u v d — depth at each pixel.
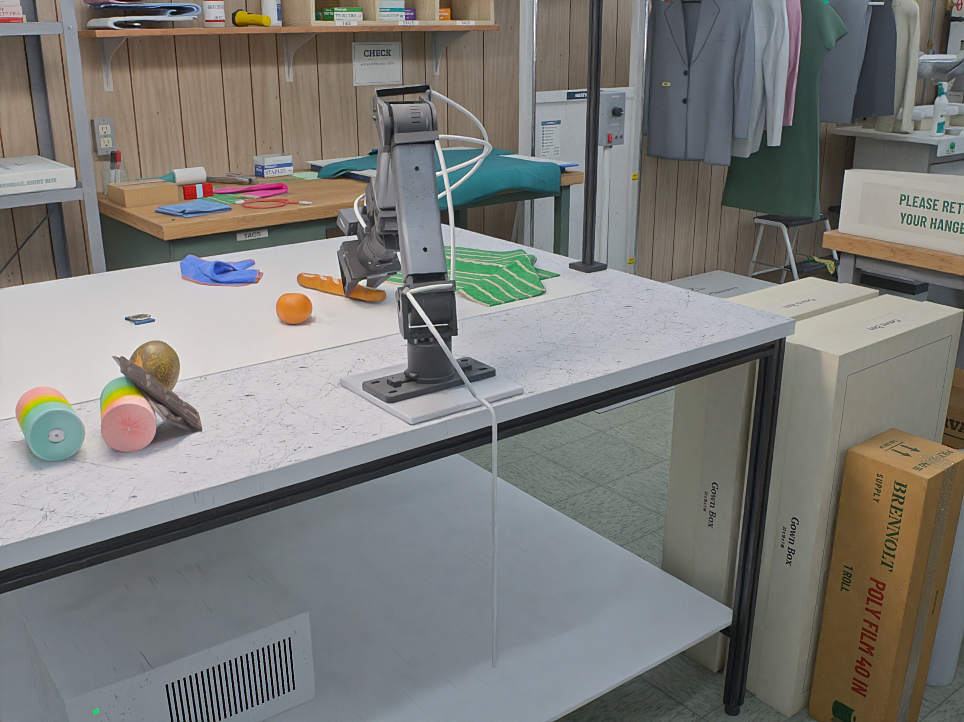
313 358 1.531
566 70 4.020
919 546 1.729
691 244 4.823
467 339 1.620
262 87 3.217
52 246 2.931
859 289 2.157
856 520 1.811
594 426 3.484
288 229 2.688
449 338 1.363
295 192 2.897
